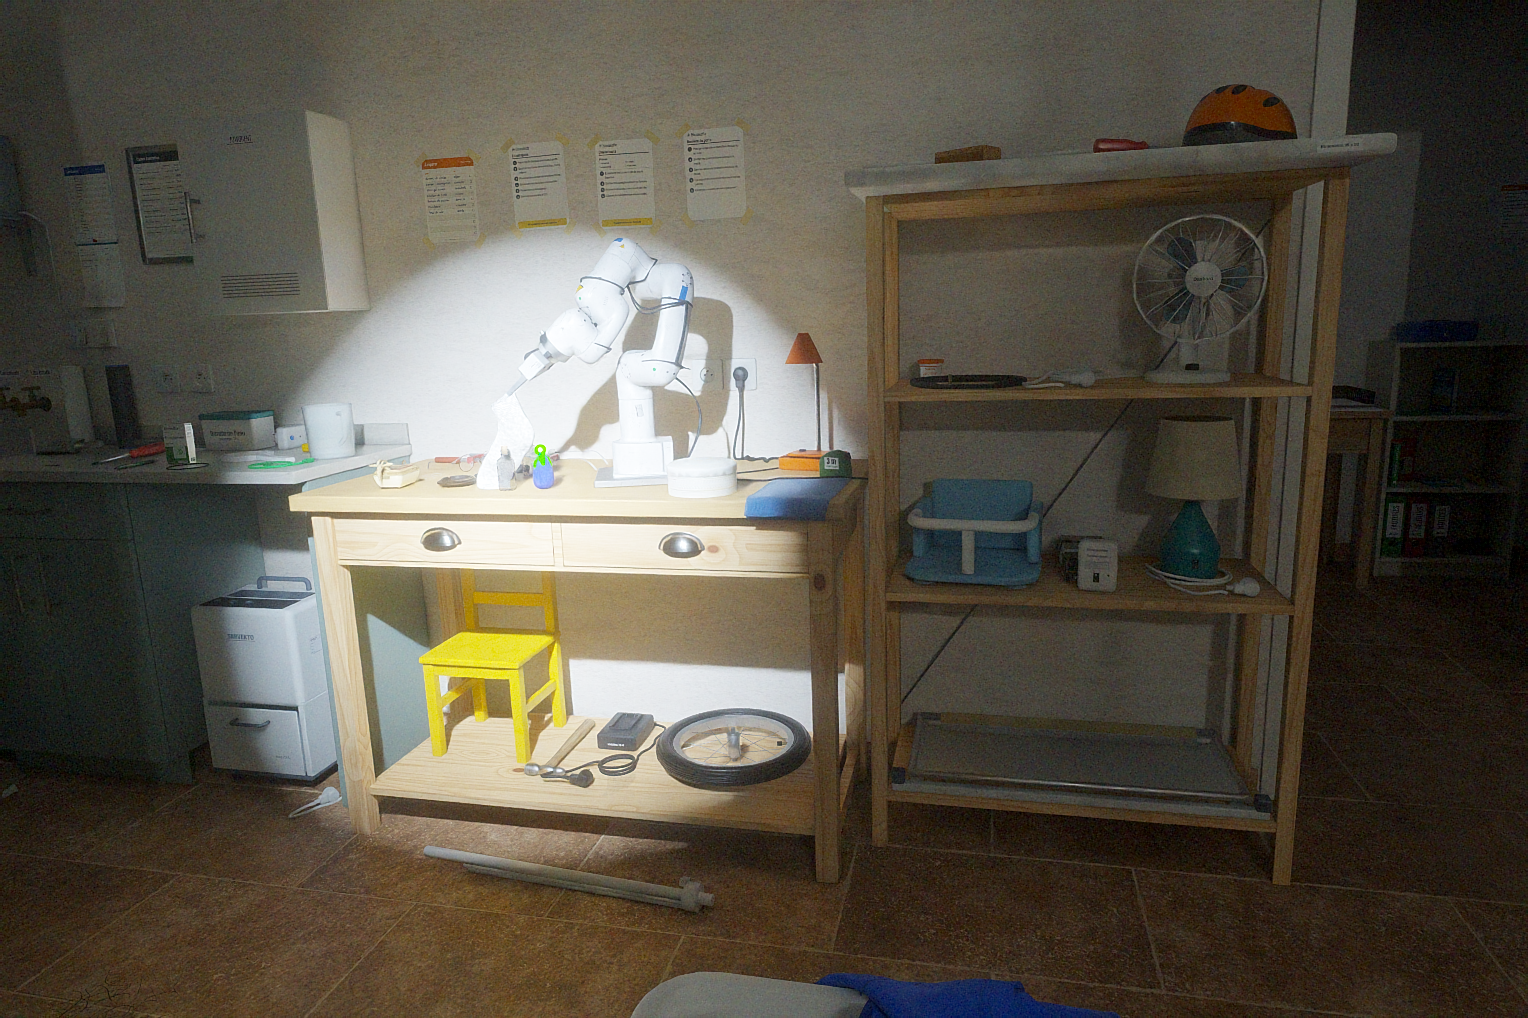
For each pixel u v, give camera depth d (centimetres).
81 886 220.6
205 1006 179.8
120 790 266.6
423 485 228.5
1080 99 219.7
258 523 293.3
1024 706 251.5
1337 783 247.5
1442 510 417.4
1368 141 162.7
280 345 280.7
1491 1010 167.8
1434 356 429.3
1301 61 208.4
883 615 213.7
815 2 228.5
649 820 241.0
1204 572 211.4
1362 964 180.4
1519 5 399.2
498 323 263.6
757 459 249.5
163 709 260.3
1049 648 246.9
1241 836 224.7
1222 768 218.5
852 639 249.7
